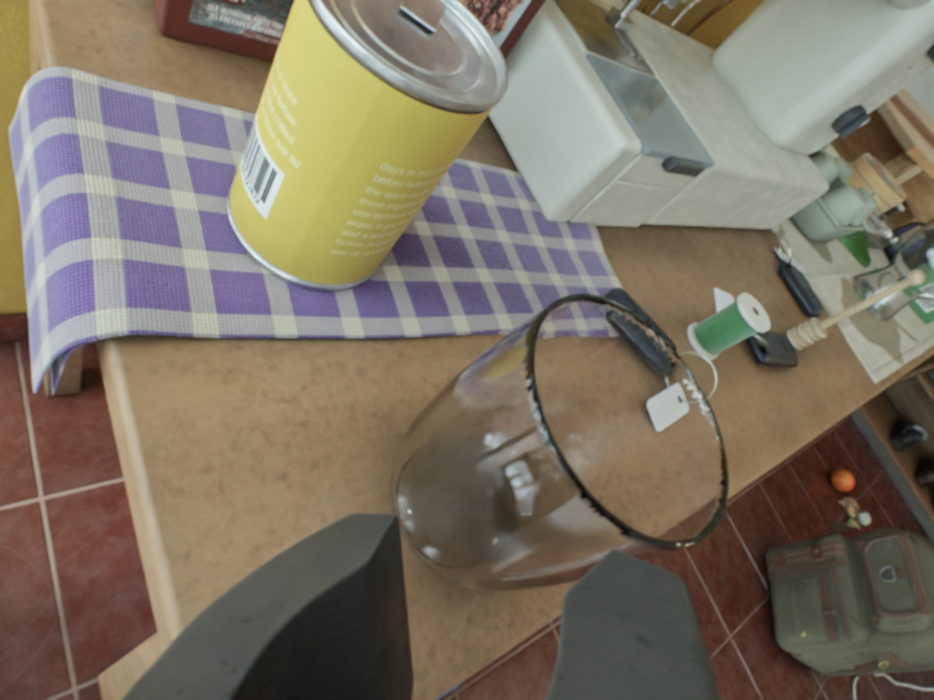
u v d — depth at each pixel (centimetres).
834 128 49.7
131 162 22.1
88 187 20.4
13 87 50.6
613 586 10.7
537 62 35.6
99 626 72.7
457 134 18.4
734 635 135.9
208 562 17.0
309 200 19.8
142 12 26.8
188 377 19.4
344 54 15.8
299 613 9.7
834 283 65.3
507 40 34.3
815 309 54.6
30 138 21.6
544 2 36.0
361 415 22.4
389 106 16.6
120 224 20.3
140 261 20.0
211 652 8.7
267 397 20.6
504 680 99.0
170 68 26.0
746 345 44.6
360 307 24.8
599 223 40.3
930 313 78.8
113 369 18.4
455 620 20.3
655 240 44.9
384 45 16.8
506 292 30.9
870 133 125.4
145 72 25.0
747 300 37.7
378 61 15.5
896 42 42.5
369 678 11.9
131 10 26.4
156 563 16.4
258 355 21.3
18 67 49.2
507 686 98.8
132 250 20.1
